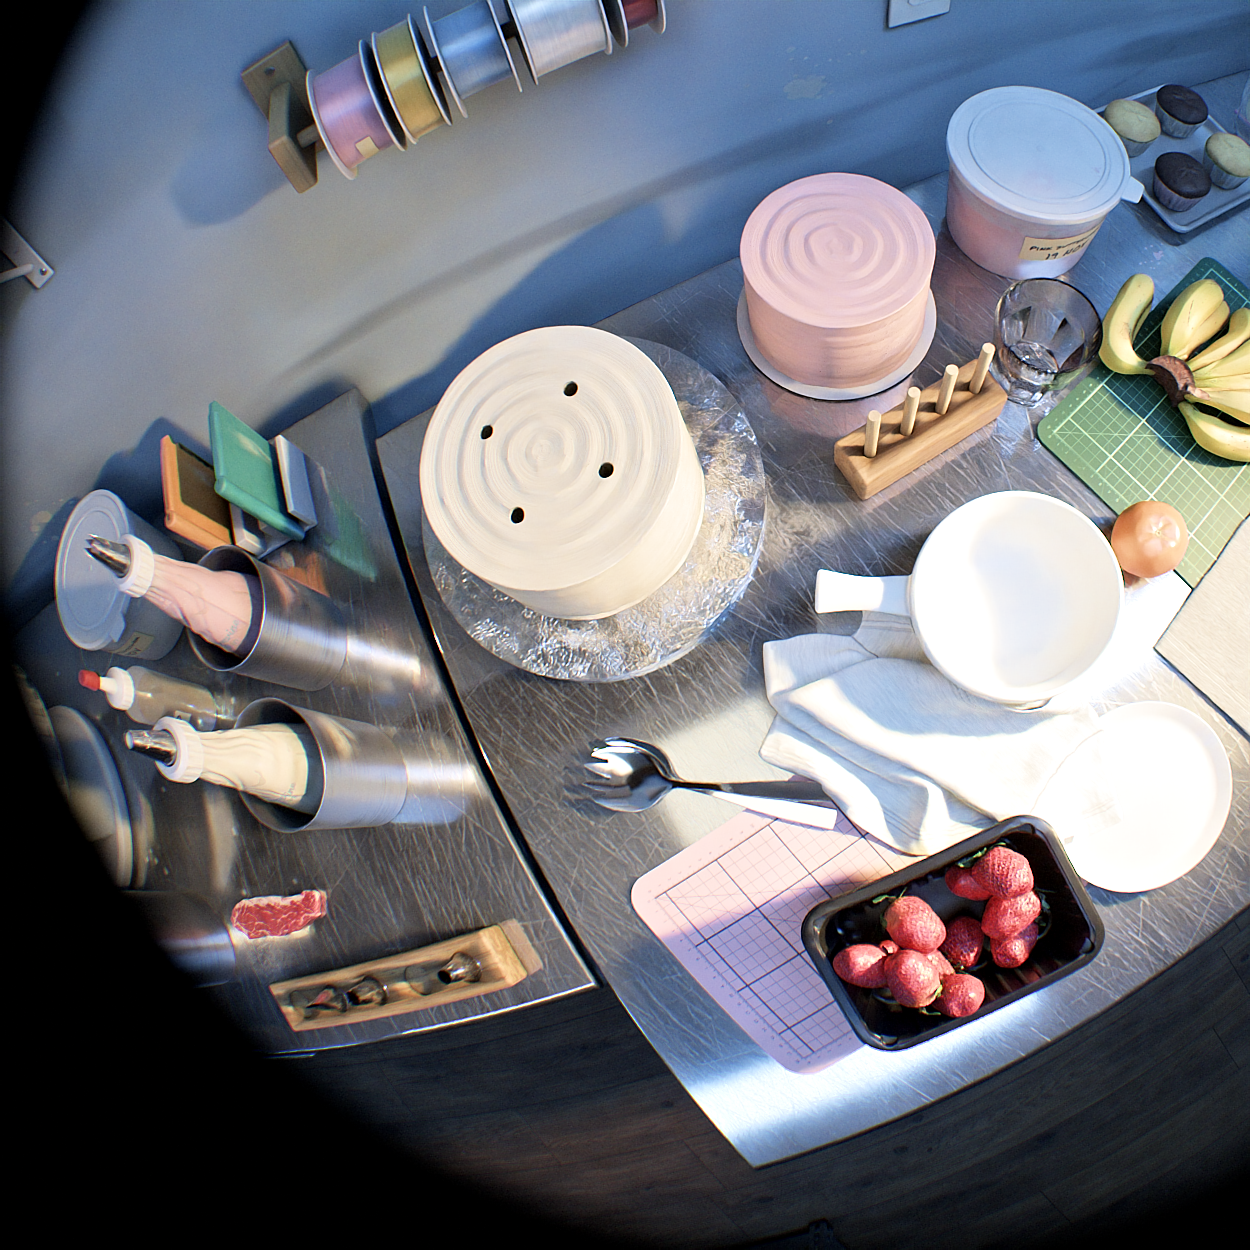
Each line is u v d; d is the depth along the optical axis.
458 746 0.554
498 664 0.586
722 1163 0.999
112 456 0.537
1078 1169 0.978
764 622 0.610
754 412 0.684
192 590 0.405
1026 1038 0.463
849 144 0.840
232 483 0.507
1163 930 0.500
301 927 0.457
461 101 0.449
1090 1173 0.969
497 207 0.650
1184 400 0.664
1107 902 0.514
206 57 0.349
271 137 0.382
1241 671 0.589
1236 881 0.515
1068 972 0.428
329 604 0.580
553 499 0.531
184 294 0.485
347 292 0.617
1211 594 0.614
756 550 0.621
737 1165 0.999
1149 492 0.657
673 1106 1.065
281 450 0.609
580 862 0.522
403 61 0.390
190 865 0.461
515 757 0.555
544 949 0.486
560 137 0.625
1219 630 0.603
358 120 0.396
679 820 0.542
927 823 0.528
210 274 0.492
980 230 0.701
